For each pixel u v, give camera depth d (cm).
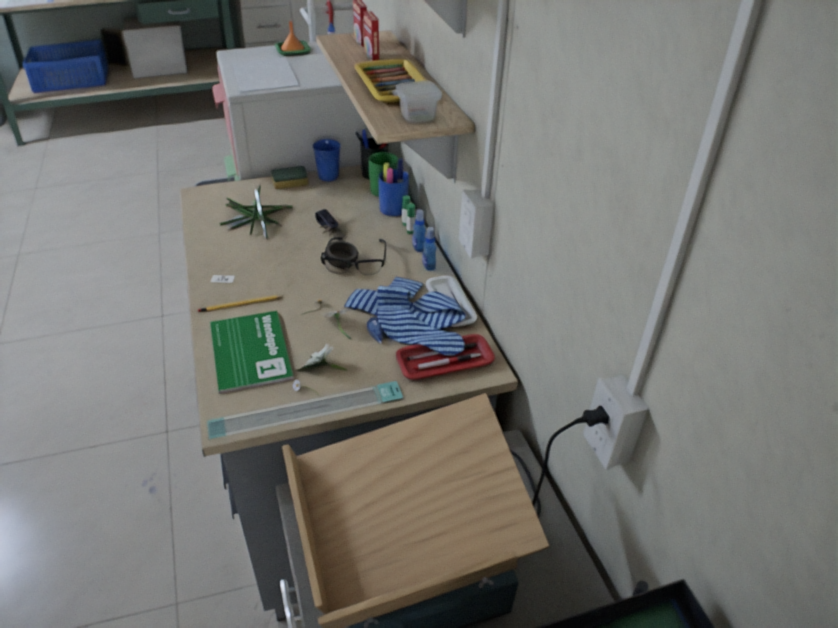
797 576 69.1
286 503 119.4
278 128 187.9
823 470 63.6
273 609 171.5
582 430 112.3
